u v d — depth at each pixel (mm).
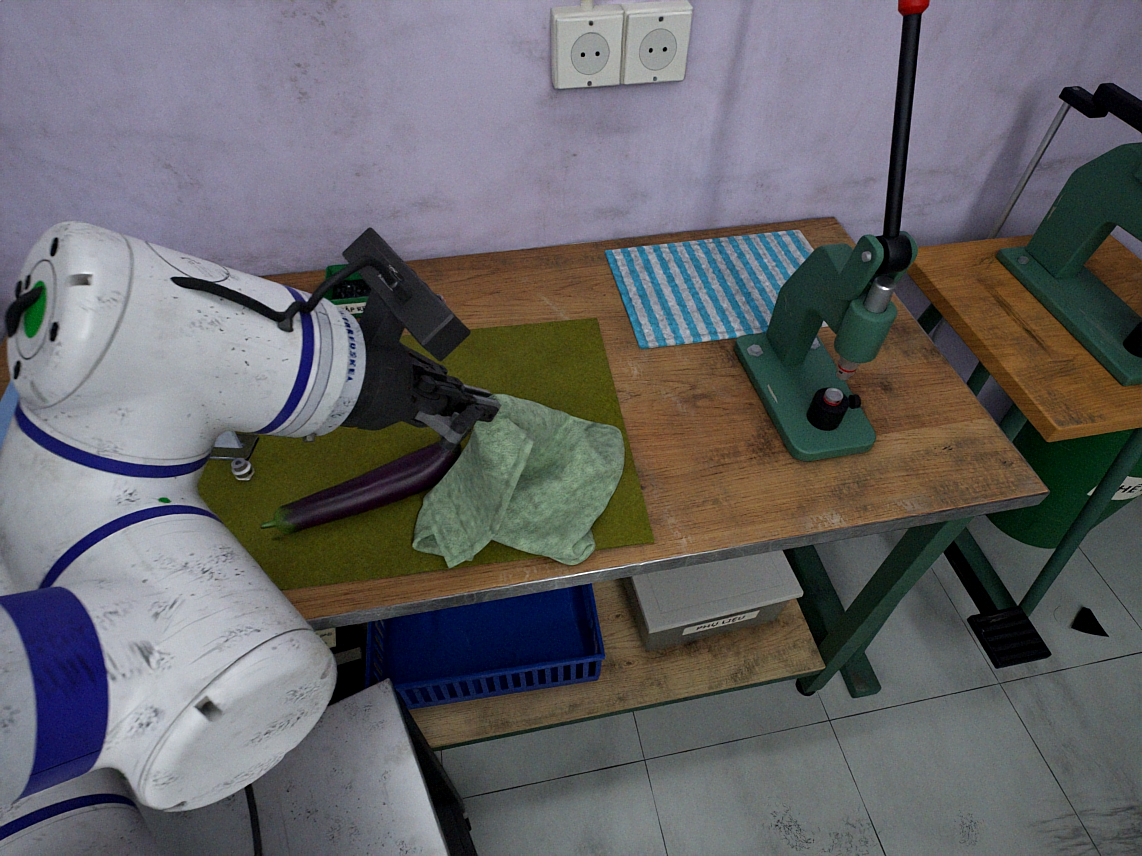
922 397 876
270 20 777
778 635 1306
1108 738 1359
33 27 738
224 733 301
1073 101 946
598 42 833
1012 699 1408
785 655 1280
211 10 758
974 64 992
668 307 980
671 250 1071
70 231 325
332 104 861
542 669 1254
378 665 1196
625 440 817
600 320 966
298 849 618
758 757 1329
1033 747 1346
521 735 1350
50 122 813
